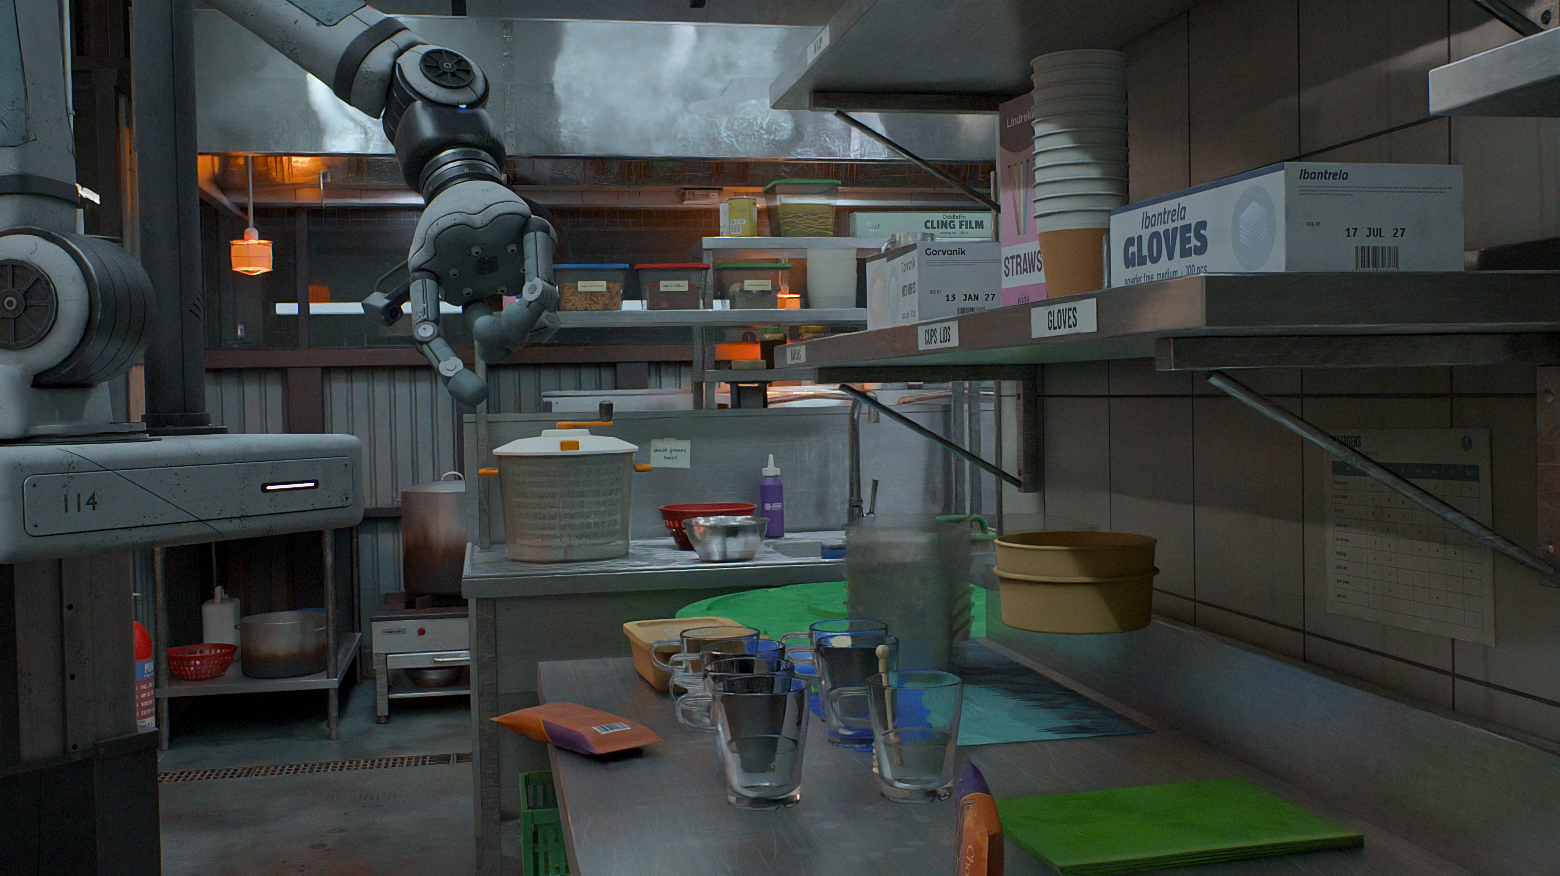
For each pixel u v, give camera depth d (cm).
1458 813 102.6
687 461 380.8
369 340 884.6
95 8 627.1
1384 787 111.0
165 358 136.6
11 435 110.0
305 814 440.8
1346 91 119.2
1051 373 182.7
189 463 114.9
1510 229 100.6
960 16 145.0
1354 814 114.9
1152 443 155.5
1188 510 147.9
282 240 873.7
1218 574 142.1
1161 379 153.1
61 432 111.8
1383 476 91.5
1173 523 151.2
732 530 317.2
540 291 102.8
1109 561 125.7
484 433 352.0
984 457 396.1
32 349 111.2
